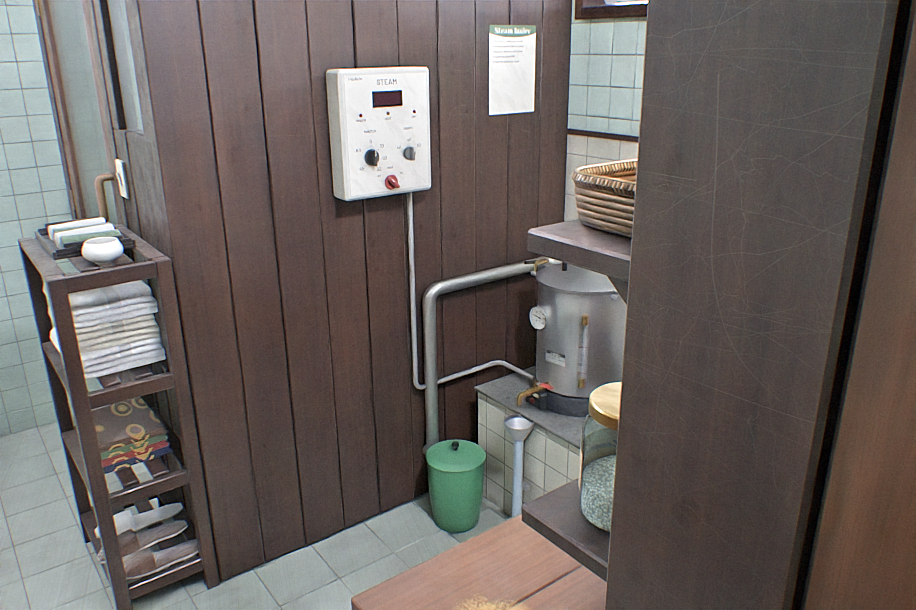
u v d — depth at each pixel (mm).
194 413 2076
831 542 427
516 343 2775
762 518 458
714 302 454
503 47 2371
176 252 1905
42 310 2183
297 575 2301
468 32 2275
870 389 390
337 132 2033
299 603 2184
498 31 2342
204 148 1879
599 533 725
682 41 433
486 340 2679
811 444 420
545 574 1192
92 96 3000
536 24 2430
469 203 2458
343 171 2053
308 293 2176
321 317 2225
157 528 2321
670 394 498
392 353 2427
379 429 2479
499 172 2506
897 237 363
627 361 523
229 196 1955
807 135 384
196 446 2087
